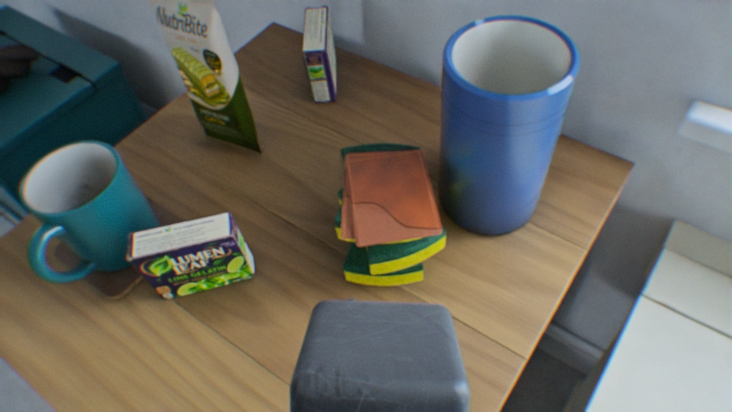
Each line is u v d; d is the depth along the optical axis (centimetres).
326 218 53.3
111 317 48.5
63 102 101.8
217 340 46.4
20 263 52.8
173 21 47.3
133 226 48.1
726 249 58.2
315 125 61.2
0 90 102.1
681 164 55.7
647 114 54.0
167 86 120.4
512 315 45.7
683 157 55.0
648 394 49.7
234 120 54.8
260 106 63.8
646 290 55.9
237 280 49.3
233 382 44.0
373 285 48.4
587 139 60.7
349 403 9.1
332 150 58.7
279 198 55.2
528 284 47.3
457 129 41.7
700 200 57.5
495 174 43.2
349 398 9.1
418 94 63.0
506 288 47.3
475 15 57.9
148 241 44.3
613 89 54.3
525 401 94.8
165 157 60.0
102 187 52.0
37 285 51.1
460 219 50.2
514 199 46.0
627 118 55.7
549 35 41.3
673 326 53.4
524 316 45.6
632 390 50.0
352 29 71.0
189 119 63.4
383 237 41.3
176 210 55.3
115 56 126.1
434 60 66.1
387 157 45.8
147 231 44.8
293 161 58.2
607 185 53.1
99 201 43.7
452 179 46.8
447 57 39.7
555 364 98.3
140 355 46.1
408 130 59.6
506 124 38.6
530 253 49.2
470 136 41.0
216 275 47.7
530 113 37.8
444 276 48.4
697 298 54.9
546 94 36.9
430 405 9.1
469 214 48.7
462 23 59.6
